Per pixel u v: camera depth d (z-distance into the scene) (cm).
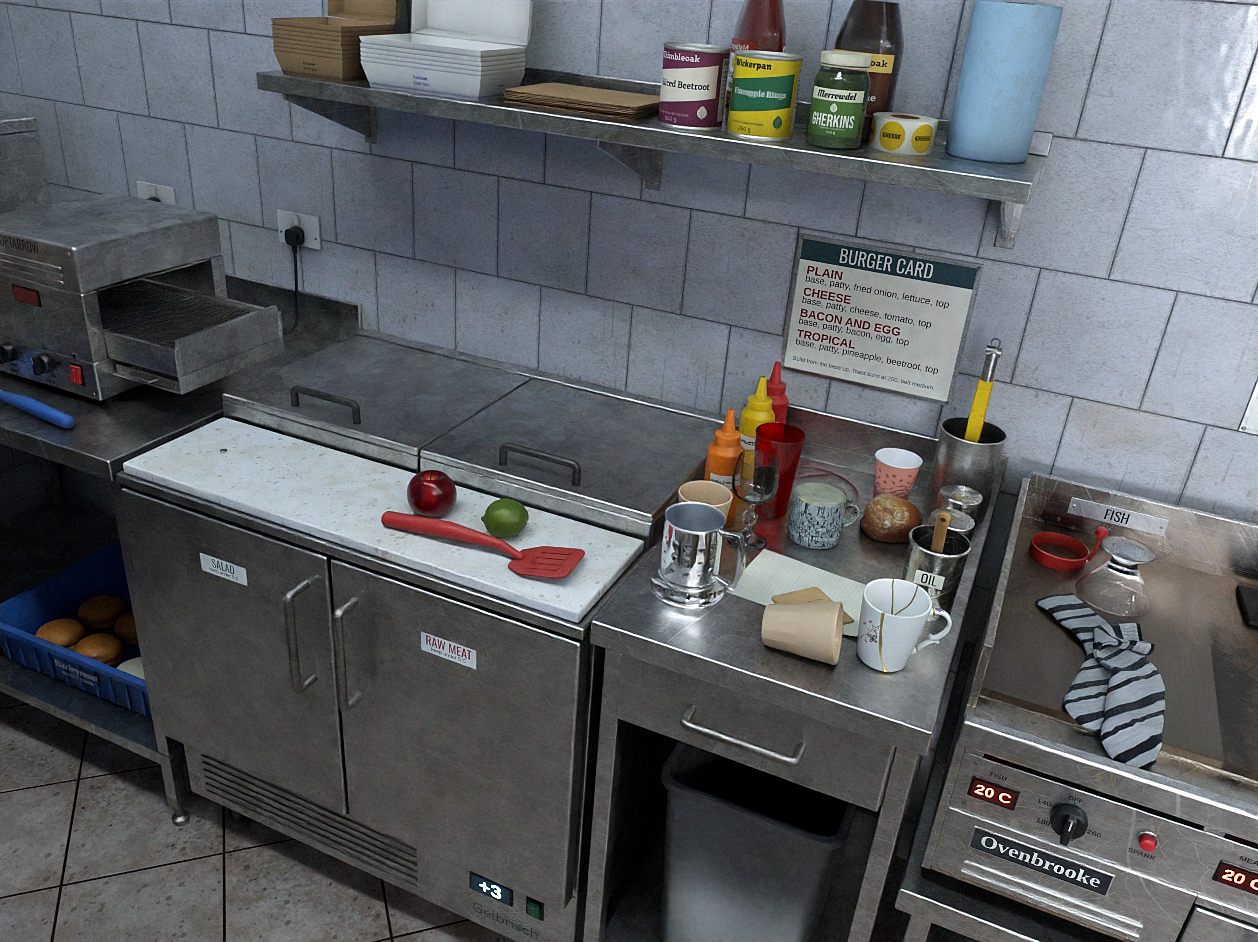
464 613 151.3
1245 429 160.8
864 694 131.3
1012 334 170.6
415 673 161.2
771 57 145.5
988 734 126.6
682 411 197.9
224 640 178.9
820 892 162.5
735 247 184.8
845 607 149.0
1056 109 154.9
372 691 167.4
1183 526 164.7
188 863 209.1
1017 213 162.4
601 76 181.6
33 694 221.7
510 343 213.6
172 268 197.6
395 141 206.0
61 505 293.2
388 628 159.7
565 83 184.8
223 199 230.9
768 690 133.4
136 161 237.4
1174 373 162.5
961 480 169.9
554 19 182.2
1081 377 168.7
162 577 179.2
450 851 175.5
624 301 198.5
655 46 176.6
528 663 149.8
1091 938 136.2
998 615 134.7
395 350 216.9
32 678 226.3
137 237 187.7
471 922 201.3
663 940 182.5
